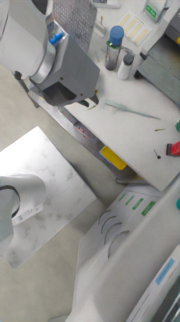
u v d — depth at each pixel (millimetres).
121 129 678
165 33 668
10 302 1355
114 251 681
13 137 1559
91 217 1467
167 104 701
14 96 1623
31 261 1399
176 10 620
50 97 308
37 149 634
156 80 663
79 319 570
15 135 1562
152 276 596
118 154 665
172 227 623
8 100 1614
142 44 740
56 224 593
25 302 1357
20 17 218
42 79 277
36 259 1402
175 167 660
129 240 615
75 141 1573
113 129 677
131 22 748
